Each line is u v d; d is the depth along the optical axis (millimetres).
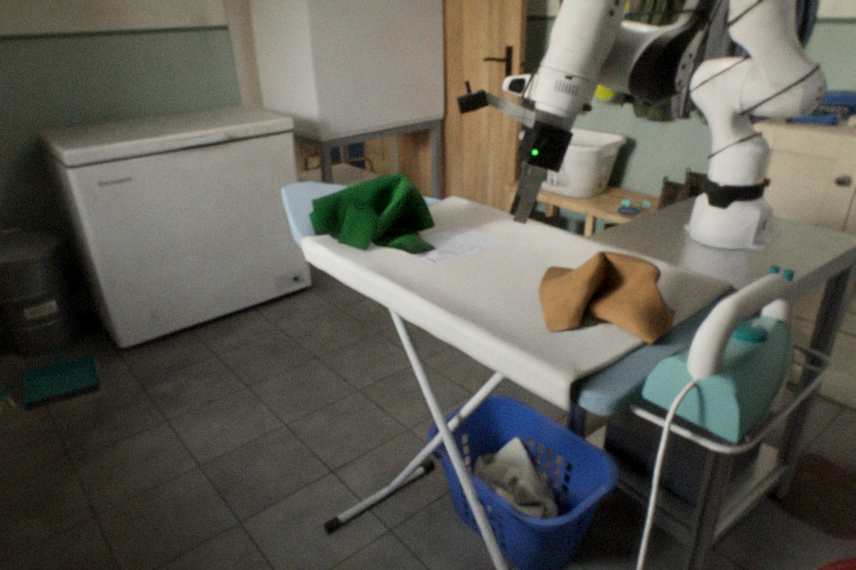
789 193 2003
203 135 2405
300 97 2891
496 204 3293
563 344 833
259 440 2009
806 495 1739
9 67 2428
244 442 2002
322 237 1211
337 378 2322
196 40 2835
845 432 1978
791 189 1995
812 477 1802
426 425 2056
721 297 950
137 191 2319
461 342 885
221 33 2896
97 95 2651
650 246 1373
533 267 1068
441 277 1040
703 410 675
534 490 1647
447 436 1316
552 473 1685
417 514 1707
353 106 2930
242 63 2992
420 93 3172
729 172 1300
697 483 1488
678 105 2516
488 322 886
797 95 1167
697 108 2425
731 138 1278
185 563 1581
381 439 1997
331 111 2860
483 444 1798
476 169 3324
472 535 1637
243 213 2625
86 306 2891
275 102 3091
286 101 3003
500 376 1198
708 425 676
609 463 1517
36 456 1970
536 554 1462
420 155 3640
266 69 3056
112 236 2315
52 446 2011
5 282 2346
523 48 2881
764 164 1291
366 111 2988
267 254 2766
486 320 892
